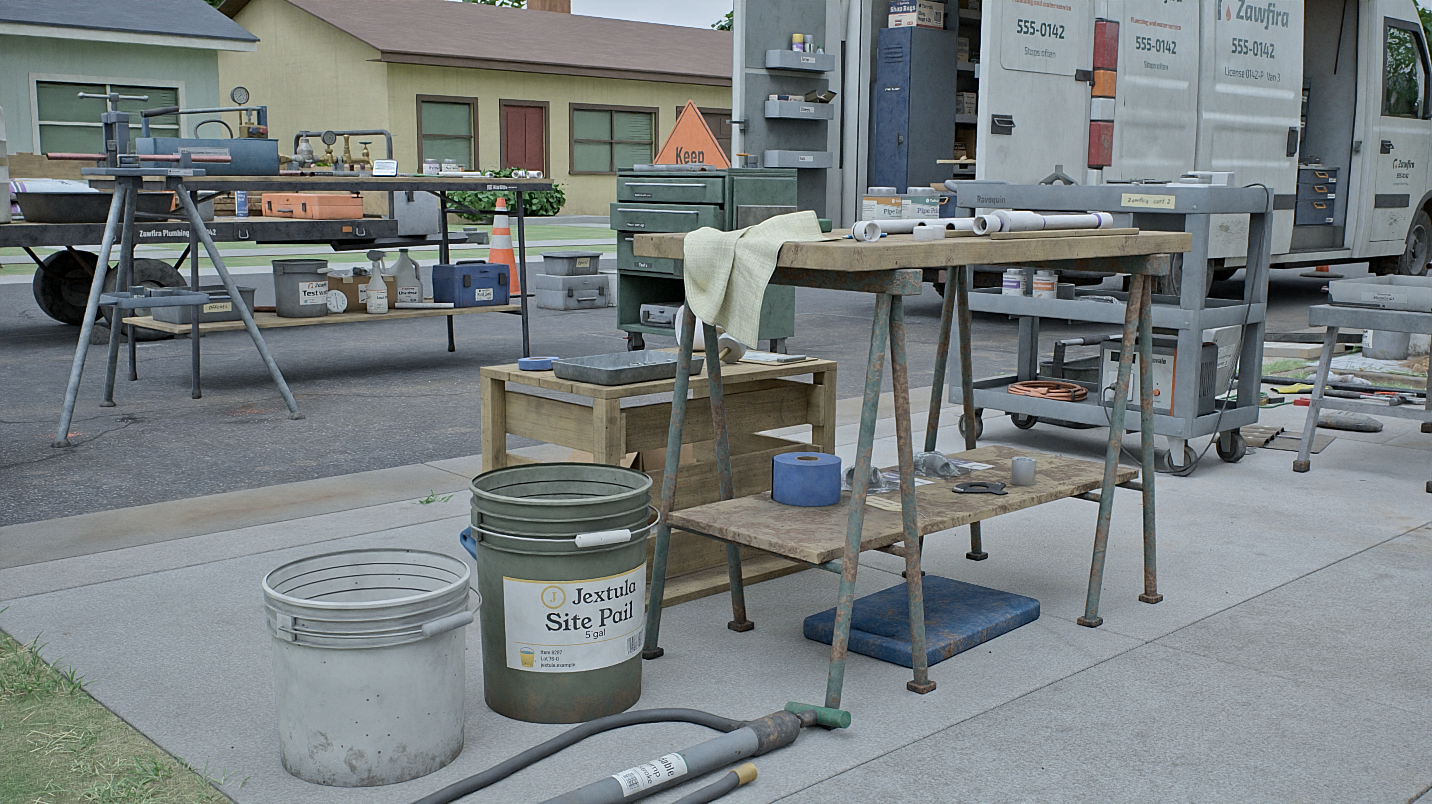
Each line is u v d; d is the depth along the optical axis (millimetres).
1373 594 2971
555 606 2181
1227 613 2829
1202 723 2253
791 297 6606
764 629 2699
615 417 2674
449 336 6994
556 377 2806
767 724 2106
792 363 3045
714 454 3343
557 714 2217
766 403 3013
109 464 4229
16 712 2287
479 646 2585
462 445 4583
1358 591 2991
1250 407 4286
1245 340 4307
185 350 6950
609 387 2680
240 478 4054
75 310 7994
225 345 7168
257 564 3112
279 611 1965
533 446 4579
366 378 6062
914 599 2333
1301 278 13053
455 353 6941
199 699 2311
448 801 1932
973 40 9925
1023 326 4886
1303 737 2200
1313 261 10785
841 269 2093
